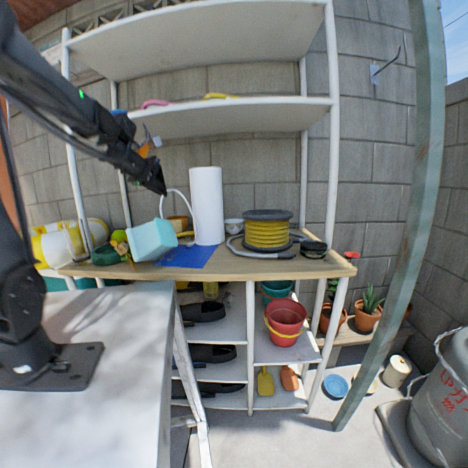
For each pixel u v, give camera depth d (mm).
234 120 578
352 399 488
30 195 874
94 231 656
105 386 166
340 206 815
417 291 828
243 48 563
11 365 130
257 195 823
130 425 131
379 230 837
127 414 141
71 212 893
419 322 788
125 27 394
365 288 944
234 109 484
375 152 730
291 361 546
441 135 250
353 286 937
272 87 682
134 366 197
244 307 682
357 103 674
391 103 660
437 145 256
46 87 172
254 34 489
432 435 346
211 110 482
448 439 297
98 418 132
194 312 594
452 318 601
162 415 150
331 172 491
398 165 737
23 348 140
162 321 282
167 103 515
